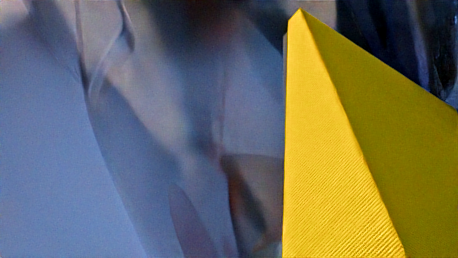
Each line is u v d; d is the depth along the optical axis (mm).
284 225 72
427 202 67
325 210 67
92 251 252
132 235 256
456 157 86
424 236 60
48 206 243
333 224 65
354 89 83
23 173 238
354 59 95
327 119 77
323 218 67
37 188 240
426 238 60
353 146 69
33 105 233
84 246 251
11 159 235
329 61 87
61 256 249
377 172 66
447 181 76
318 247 65
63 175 242
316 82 84
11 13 224
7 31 225
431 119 93
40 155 238
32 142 236
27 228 242
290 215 72
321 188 70
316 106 80
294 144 80
